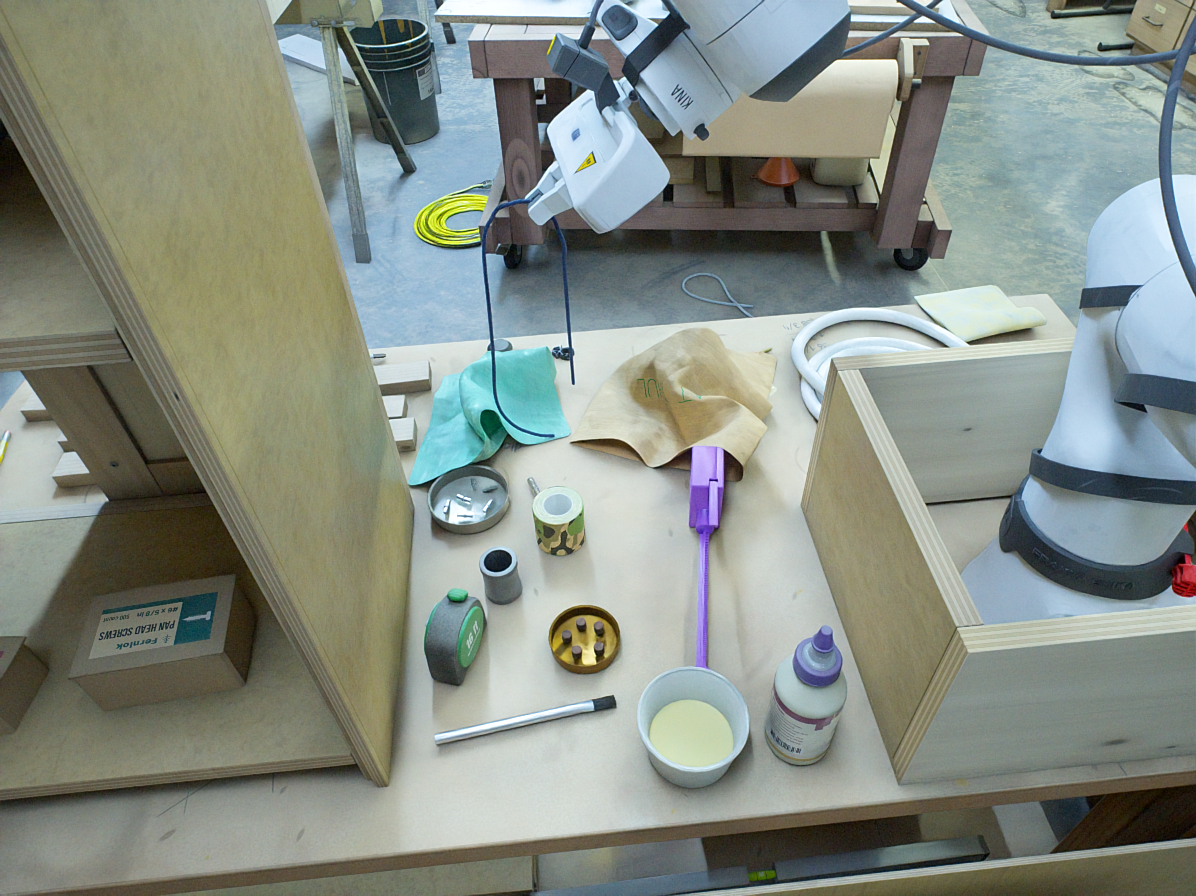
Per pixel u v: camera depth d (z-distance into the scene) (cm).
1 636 67.6
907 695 62.4
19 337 35.5
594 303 238.7
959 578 55.9
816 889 68.0
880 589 66.1
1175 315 49.2
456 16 199.1
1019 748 63.0
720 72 65.6
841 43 58.1
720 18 56.6
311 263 58.5
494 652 75.8
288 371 51.6
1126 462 58.7
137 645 65.3
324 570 55.3
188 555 78.7
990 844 115.2
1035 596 68.4
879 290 238.5
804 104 182.6
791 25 55.7
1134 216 56.3
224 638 65.5
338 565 58.7
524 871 109.4
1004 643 52.3
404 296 244.5
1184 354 47.8
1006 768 65.5
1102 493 59.4
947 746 61.5
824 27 56.1
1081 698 57.9
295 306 54.1
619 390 101.0
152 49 36.9
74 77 30.5
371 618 66.6
